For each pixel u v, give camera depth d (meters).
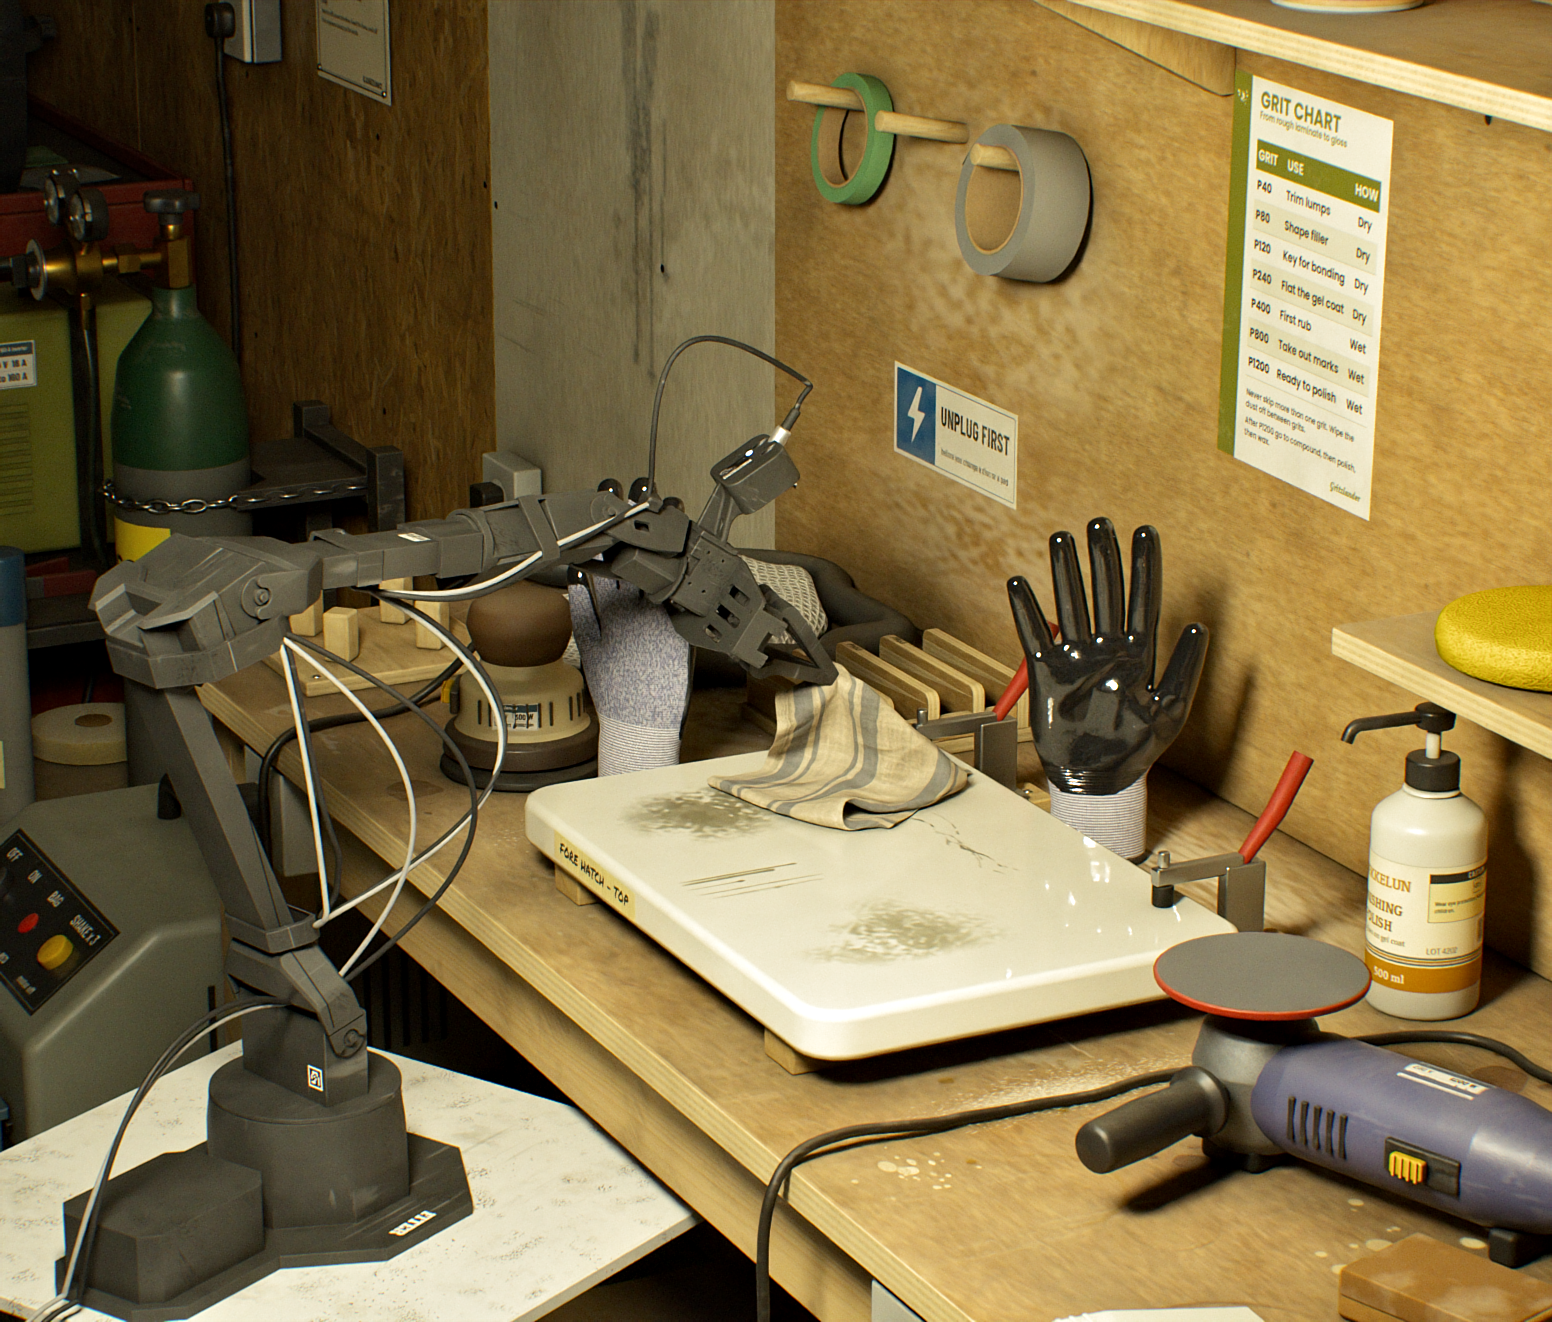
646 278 3.839
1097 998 2.561
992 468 3.251
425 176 4.303
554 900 2.821
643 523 2.744
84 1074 3.612
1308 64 2.426
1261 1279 2.273
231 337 4.931
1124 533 3.084
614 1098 2.731
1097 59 3.027
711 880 2.692
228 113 4.670
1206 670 3.006
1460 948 2.607
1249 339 2.894
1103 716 2.852
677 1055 2.568
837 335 3.462
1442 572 2.724
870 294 3.398
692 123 3.706
